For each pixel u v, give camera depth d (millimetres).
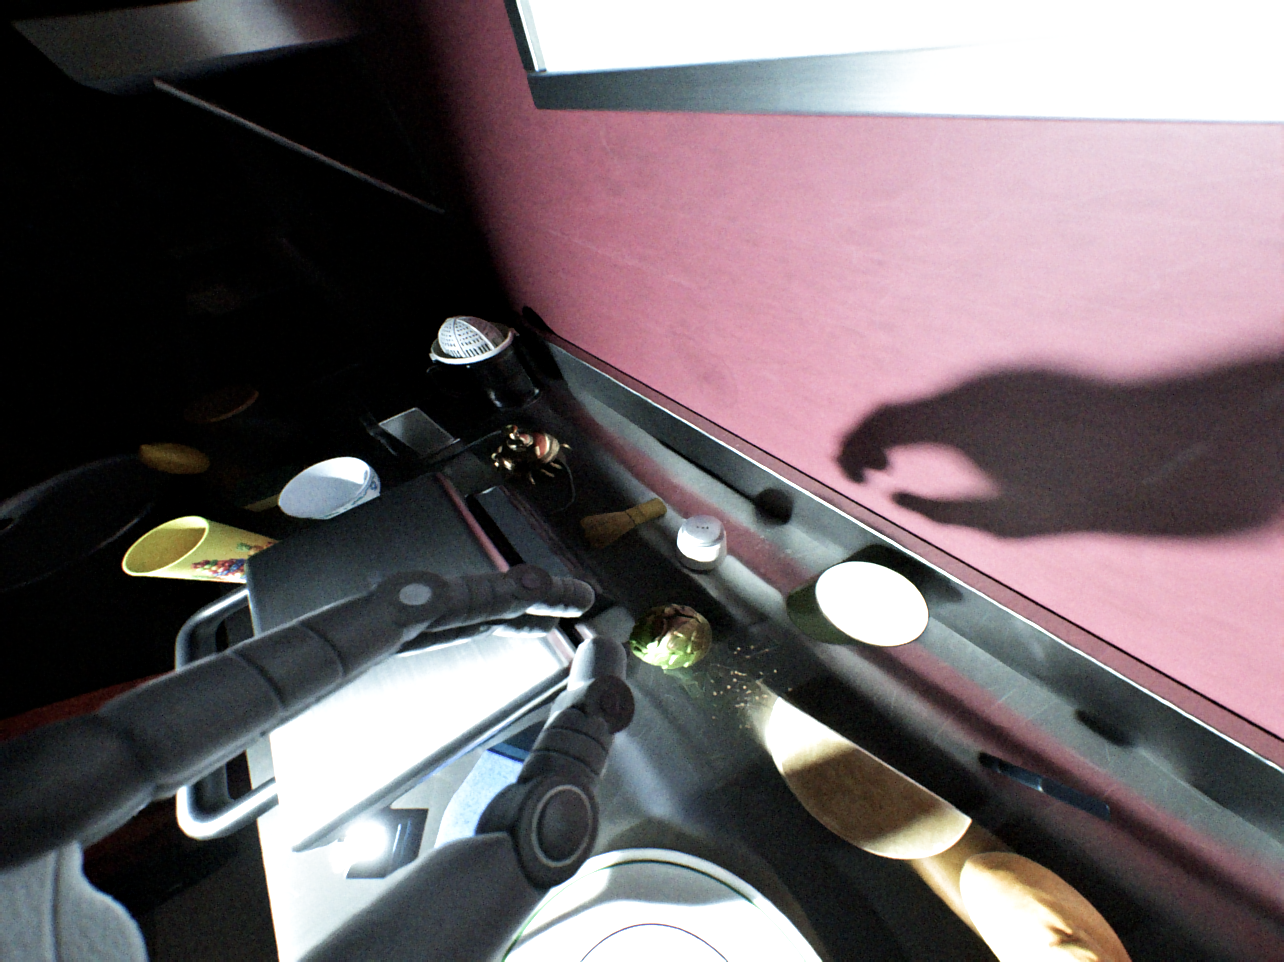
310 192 1302
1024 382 170
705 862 251
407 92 362
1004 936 205
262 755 342
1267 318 112
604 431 557
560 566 311
